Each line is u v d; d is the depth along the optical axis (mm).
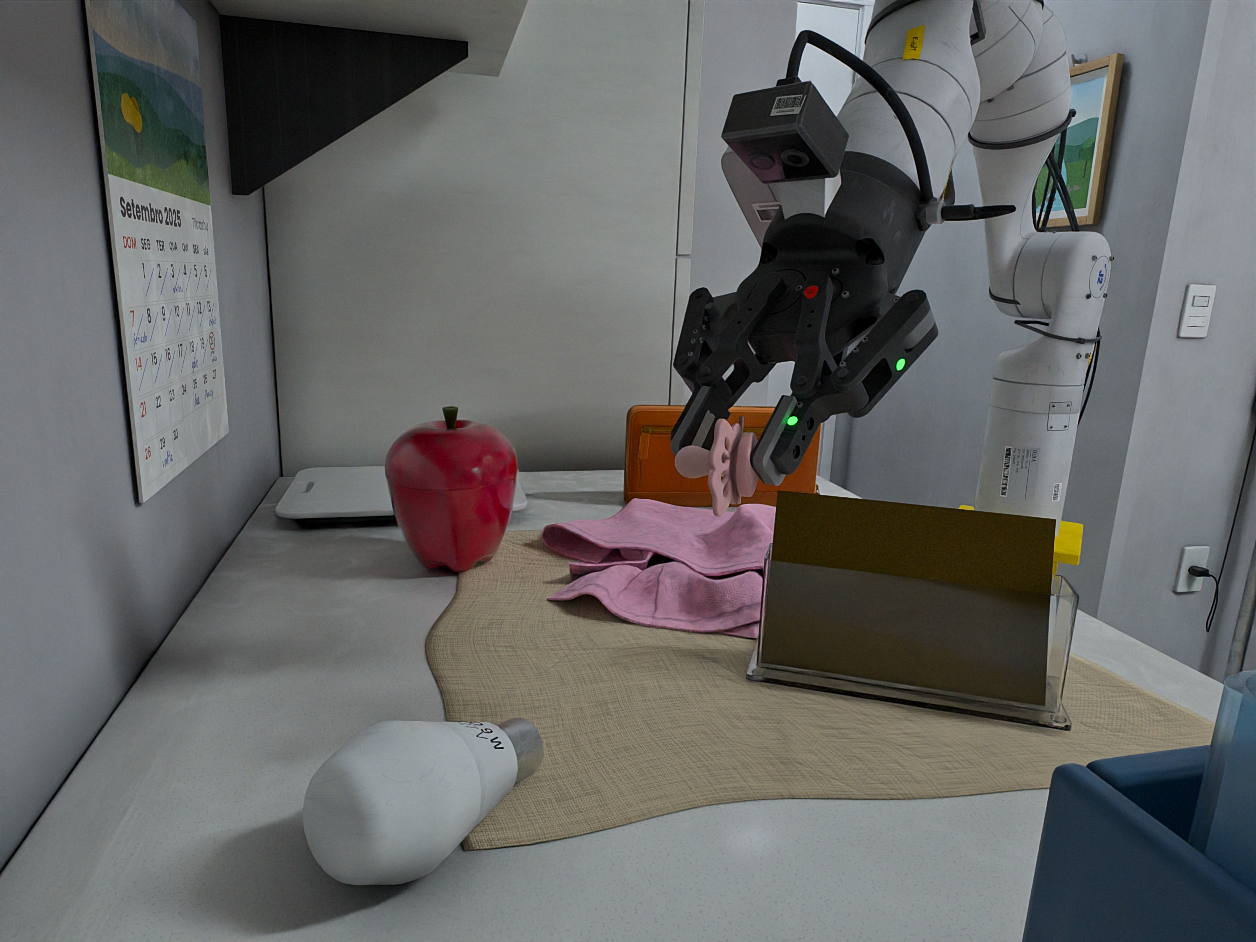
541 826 330
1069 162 2129
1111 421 1978
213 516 613
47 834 316
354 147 838
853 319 381
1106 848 149
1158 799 162
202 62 610
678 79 902
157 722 396
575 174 899
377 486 775
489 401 935
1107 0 2017
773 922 287
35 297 339
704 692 445
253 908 284
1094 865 152
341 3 617
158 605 484
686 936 279
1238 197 1841
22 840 319
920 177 394
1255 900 127
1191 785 164
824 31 2878
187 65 552
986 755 394
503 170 879
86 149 394
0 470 308
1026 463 873
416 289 886
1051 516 887
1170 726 427
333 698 425
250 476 744
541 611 544
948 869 316
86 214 392
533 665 468
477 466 570
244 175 687
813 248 407
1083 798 154
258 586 569
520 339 927
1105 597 2027
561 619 532
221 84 667
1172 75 1799
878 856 322
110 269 421
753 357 410
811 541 470
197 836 319
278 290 853
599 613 544
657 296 954
